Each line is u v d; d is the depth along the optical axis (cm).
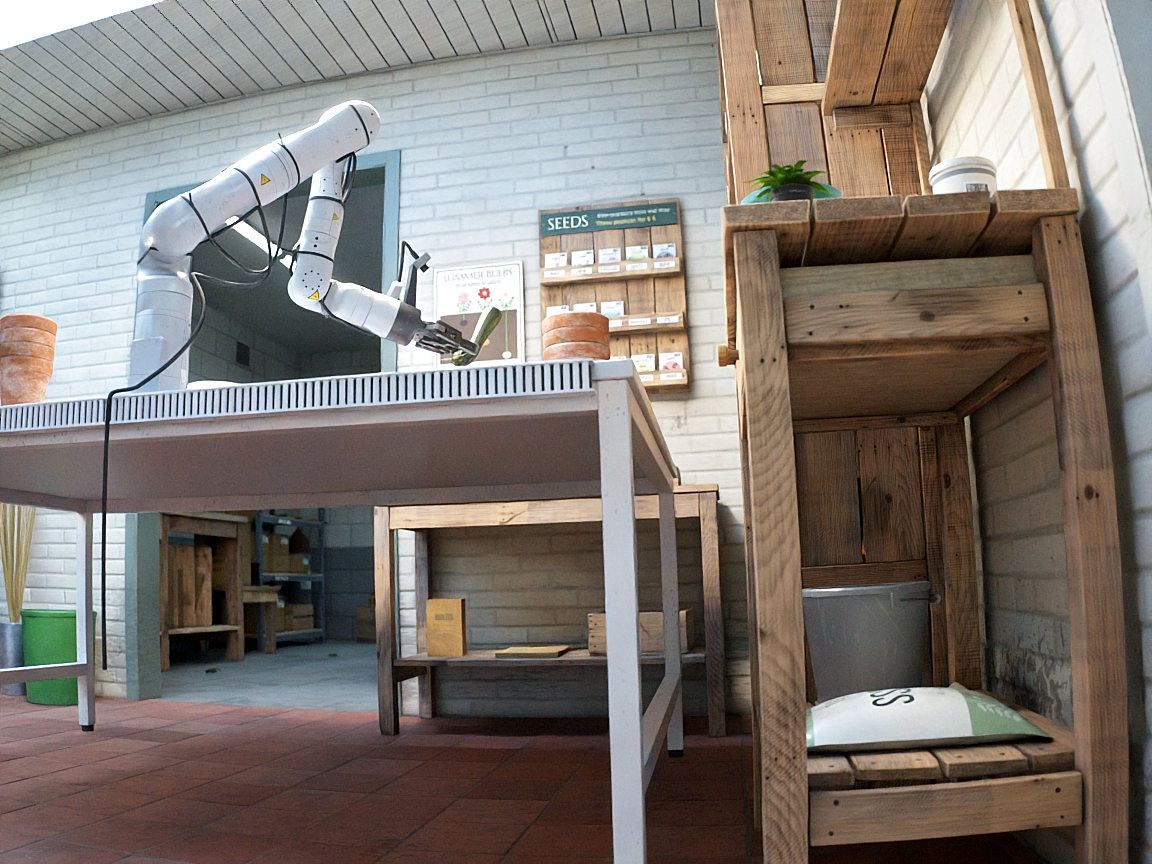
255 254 568.8
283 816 173.0
